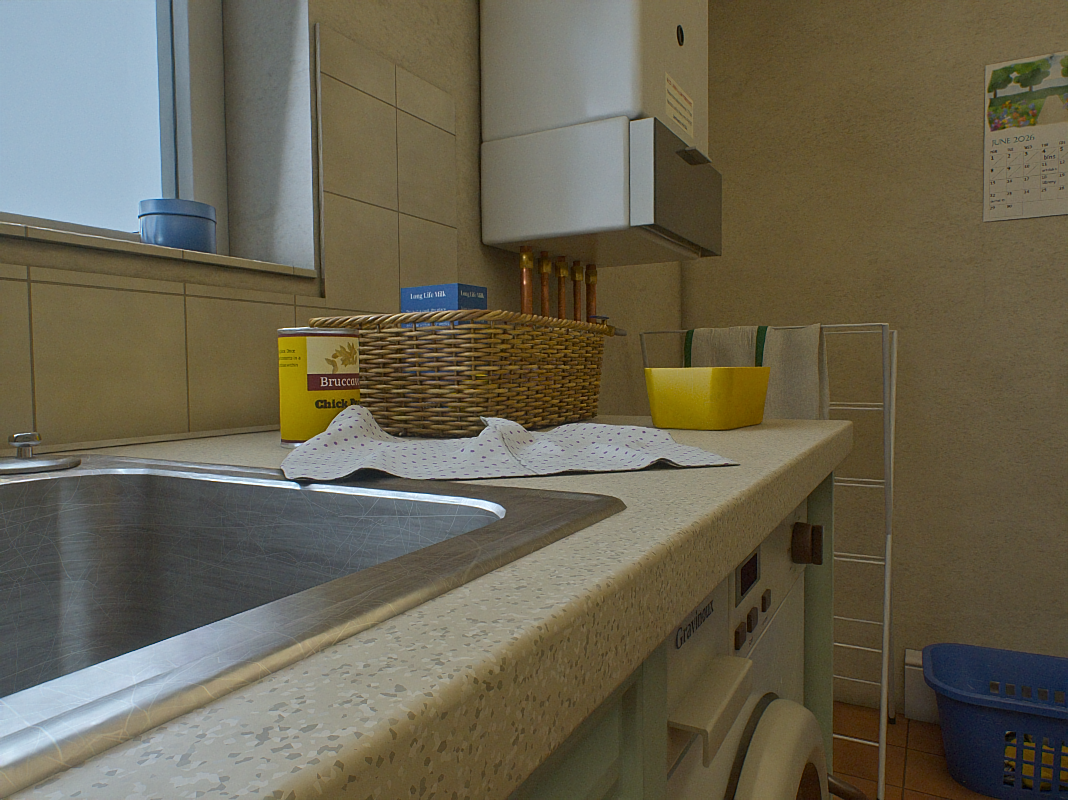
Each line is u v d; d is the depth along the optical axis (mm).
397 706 153
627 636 254
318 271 954
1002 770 1623
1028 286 1859
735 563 390
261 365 864
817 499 938
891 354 1912
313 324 802
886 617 1715
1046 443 1855
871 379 2045
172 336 763
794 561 838
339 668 173
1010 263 1876
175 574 500
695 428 816
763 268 2174
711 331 1764
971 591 1949
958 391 1944
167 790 123
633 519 339
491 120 1261
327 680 166
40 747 131
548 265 1359
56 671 498
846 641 2106
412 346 752
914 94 1964
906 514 2017
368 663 176
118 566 519
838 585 2110
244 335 842
